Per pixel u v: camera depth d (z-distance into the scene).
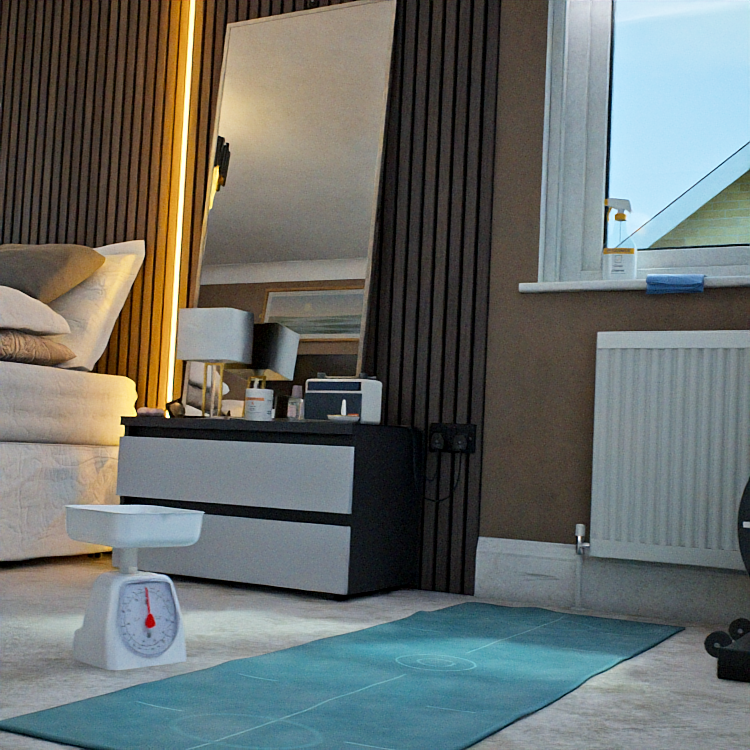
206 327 3.340
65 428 3.508
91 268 3.757
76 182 4.077
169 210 3.854
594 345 3.101
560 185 3.352
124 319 3.914
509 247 3.248
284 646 2.255
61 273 3.650
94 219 4.020
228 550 3.099
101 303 3.779
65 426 3.507
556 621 2.756
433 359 3.317
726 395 2.831
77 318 3.737
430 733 1.592
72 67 4.131
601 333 2.998
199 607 2.731
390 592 3.195
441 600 3.074
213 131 3.787
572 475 3.103
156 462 3.246
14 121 4.258
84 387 3.579
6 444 3.275
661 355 2.919
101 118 4.044
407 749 1.497
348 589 2.929
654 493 2.897
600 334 2.997
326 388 3.134
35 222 4.162
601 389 2.986
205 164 3.795
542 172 3.218
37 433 3.416
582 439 3.097
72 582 3.083
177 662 2.032
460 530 3.232
